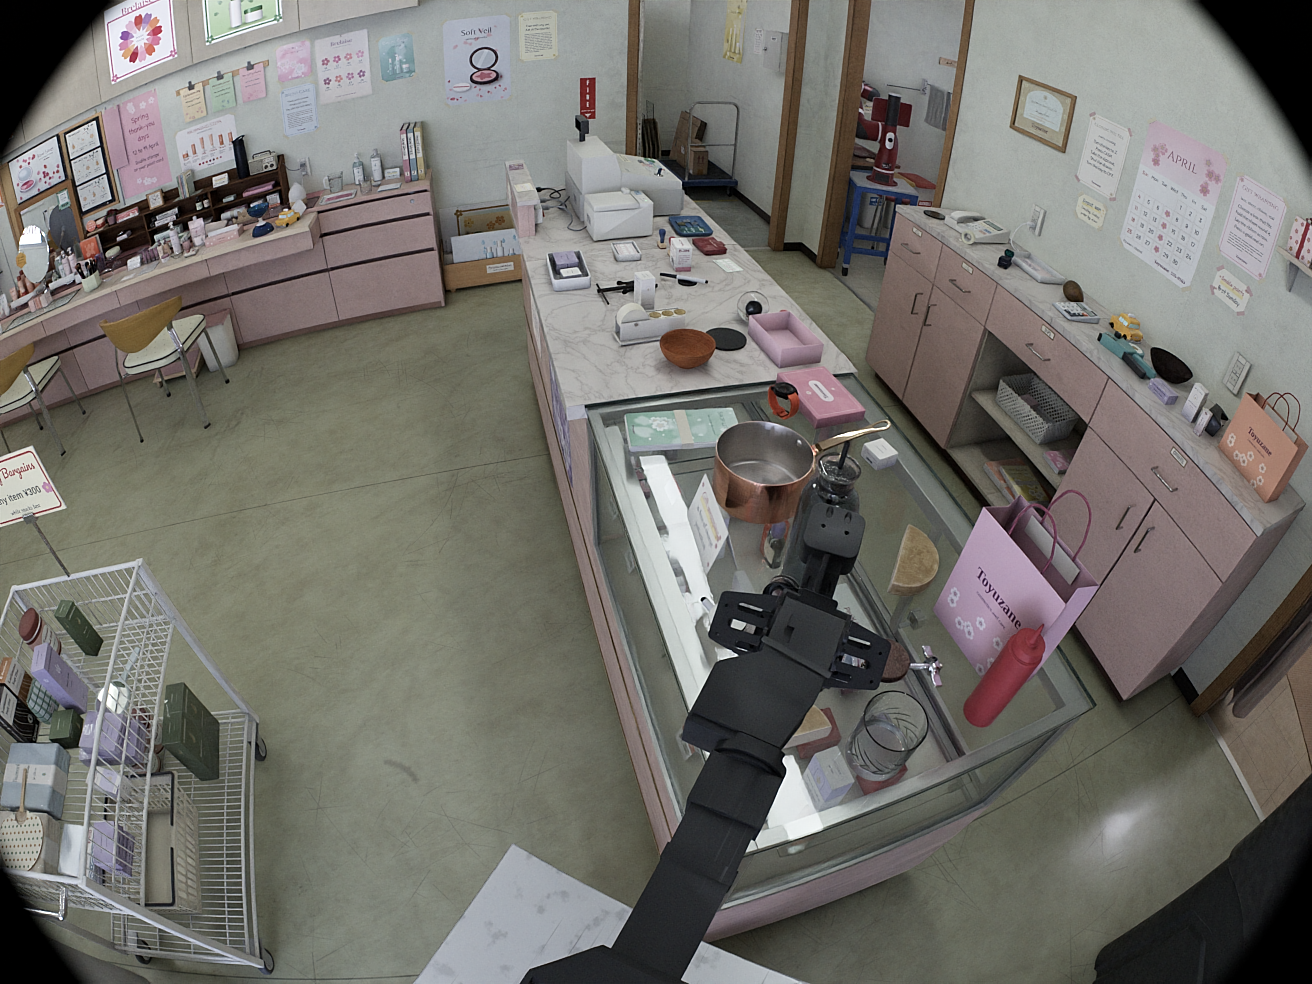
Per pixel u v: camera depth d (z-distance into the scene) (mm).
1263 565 1430
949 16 3830
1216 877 819
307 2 2199
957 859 1486
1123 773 1615
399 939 1304
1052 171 2024
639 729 1360
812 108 3560
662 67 5411
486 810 1593
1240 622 1536
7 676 890
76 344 2791
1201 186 1368
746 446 1169
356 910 1343
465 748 1721
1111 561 1755
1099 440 1742
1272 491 1190
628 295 1660
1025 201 2229
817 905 1330
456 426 2747
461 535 2299
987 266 2087
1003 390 2285
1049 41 1745
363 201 2999
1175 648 1537
